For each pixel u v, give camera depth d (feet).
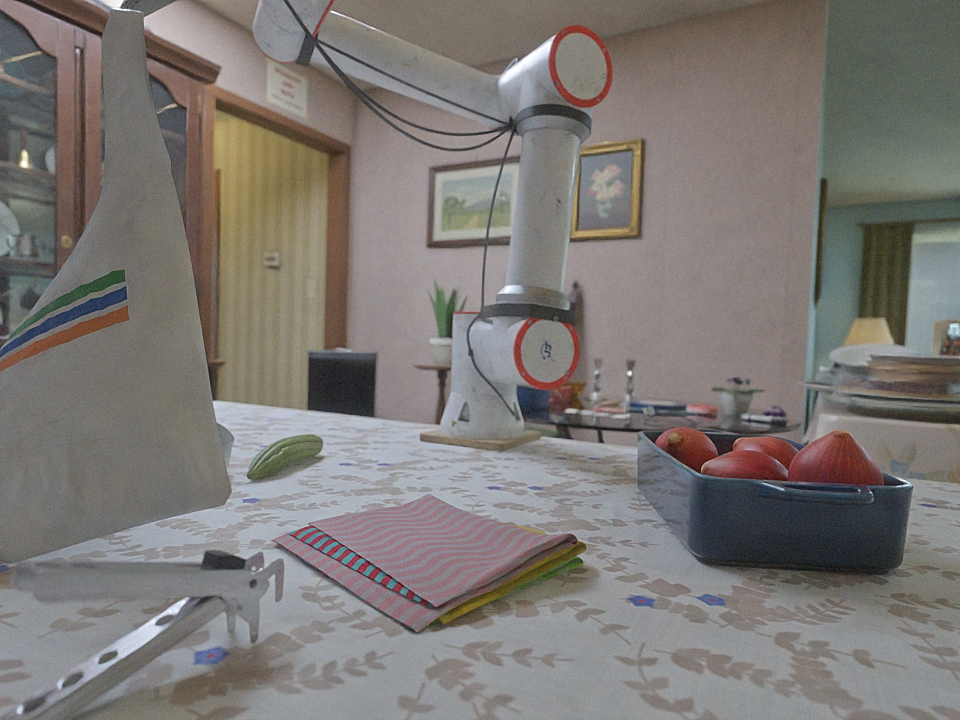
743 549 1.589
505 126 3.332
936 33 9.495
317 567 1.485
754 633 1.250
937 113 12.607
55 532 1.451
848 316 20.630
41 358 1.646
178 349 1.645
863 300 20.217
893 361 5.103
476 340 3.223
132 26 1.898
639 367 9.698
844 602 1.422
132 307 1.674
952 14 8.960
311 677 1.034
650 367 9.614
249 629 1.132
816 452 1.661
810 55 8.479
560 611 1.319
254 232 13.920
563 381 3.005
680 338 9.384
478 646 1.157
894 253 19.732
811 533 1.572
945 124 13.192
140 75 1.883
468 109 3.146
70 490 1.464
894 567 1.583
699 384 9.260
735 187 8.970
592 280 10.050
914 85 11.333
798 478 1.678
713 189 9.117
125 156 1.888
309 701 0.967
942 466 4.600
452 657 1.114
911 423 4.707
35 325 1.724
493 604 1.343
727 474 1.814
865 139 14.248
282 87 10.705
